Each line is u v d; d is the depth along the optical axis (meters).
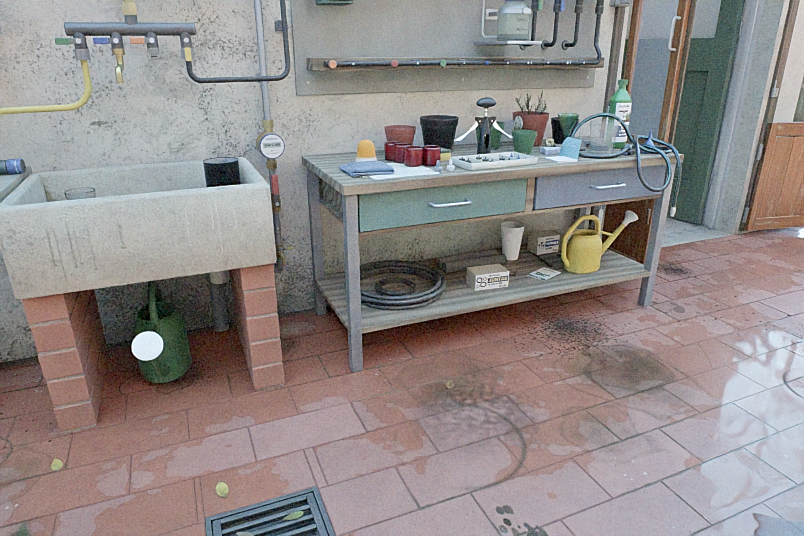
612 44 2.238
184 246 1.358
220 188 1.353
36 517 1.157
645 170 1.896
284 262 1.879
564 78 2.201
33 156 1.590
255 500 1.211
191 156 1.764
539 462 1.324
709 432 1.423
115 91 1.619
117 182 1.612
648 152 1.910
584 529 1.134
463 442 1.394
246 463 1.321
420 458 1.340
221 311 1.931
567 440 1.399
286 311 2.086
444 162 1.763
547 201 1.773
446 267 2.048
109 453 1.350
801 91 3.034
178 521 1.153
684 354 1.796
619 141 2.013
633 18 2.180
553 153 1.895
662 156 1.871
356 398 1.572
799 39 2.674
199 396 1.580
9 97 1.518
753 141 2.795
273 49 1.750
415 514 1.175
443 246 2.262
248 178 1.525
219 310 1.925
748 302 2.169
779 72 2.668
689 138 3.094
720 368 1.714
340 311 1.763
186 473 1.287
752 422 1.460
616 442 1.392
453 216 1.652
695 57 2.960
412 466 1.313
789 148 2.807
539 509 1.186
